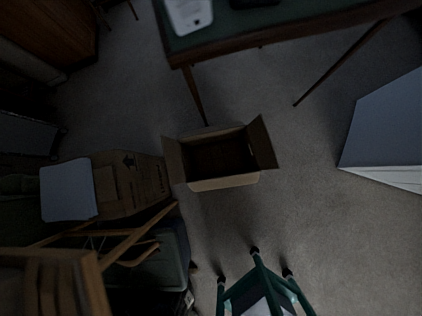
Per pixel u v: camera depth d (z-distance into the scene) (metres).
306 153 0.868
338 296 0.712
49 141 1.160
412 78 0.523
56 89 1.418
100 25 1.442
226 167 0.949
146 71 1.196
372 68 0.840
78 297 0.254
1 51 0.944
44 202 0.556
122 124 1.165
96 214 0.531
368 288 0.687
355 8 0.269
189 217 0.958
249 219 0.883
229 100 1.013
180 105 1.083
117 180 0.540
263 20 0.311
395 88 0.586
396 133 0.523
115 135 1.164
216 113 1.019
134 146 1.113
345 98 0.858
